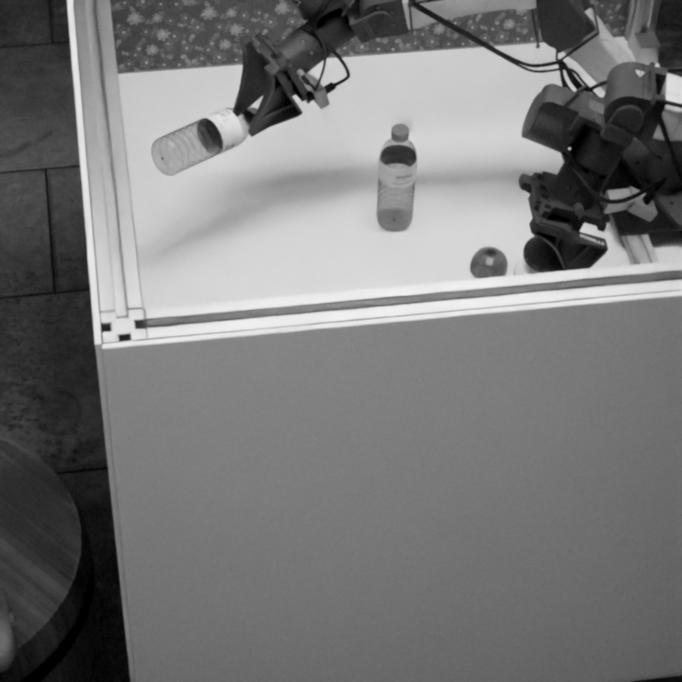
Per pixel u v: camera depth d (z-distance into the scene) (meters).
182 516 1.740
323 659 1.960
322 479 1.732
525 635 1.988
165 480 1.696
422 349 1.618
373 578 1.864
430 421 1.694
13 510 2.552
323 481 1.734
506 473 1.770
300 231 2.619
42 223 3.896
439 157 2.746
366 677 2.000
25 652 2.400
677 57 4.379
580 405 1.711
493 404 1.690
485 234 2.625
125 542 1.756
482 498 1.794
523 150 2.763
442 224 2.638
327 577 1.850
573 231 2.125
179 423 1.640
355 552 1.826
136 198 2.661
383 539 1.818
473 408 1.690
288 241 2.604
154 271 2.552
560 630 1.992
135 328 1.585
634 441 1.765
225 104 2.824
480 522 1.822
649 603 1.980
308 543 1.803
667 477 1.816
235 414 1.643
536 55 2.935
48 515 2.548
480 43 2.421
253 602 1.862
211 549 1.785
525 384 1.676
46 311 3.707
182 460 1.679
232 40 2.860
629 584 1.947
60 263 3.809
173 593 1.829
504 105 2.840
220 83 2.861
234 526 1.764
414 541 1.829
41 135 4.106
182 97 2.833
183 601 1.842
